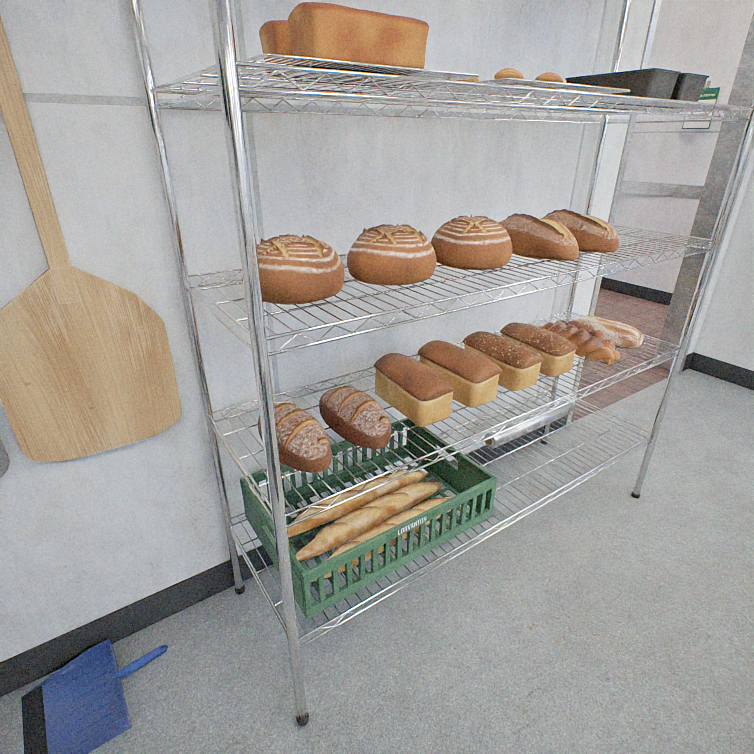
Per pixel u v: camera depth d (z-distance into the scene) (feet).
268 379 2.473
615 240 4.123
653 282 13.895
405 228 3.310
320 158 3.871
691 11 11.578
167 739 3.745
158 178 3.282
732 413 8.263
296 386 4.567
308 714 3.875
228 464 4.462
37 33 2.687
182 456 4.165
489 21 4.276
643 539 5.641
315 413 4.819
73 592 4.063
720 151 8.188
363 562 3.697
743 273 8.716
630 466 6.907
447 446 3.601
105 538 4.045
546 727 3.830
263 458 4.663
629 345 5.267
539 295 6.173
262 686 4.110
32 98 2.775
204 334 3.871
